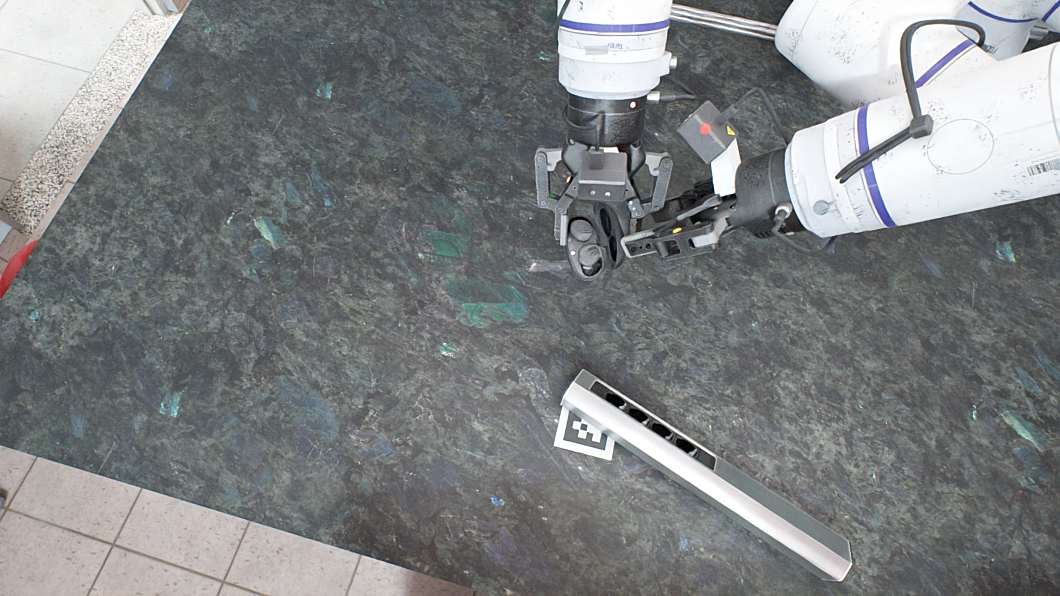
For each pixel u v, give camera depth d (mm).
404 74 1143
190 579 1546
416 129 1097
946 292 994
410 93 1127
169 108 1106
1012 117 412
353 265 996
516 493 868
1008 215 1049
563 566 834
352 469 877
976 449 901
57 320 954
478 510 859
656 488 874
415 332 955
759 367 942
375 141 1087
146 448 884
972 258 1017
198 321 957
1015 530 860
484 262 1002
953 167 438
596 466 884
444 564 833
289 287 980
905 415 918
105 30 2204
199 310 964
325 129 1095
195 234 1013
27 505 1606
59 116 2063
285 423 900
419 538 845
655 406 917
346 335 952
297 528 847
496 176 1063
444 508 860
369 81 1136
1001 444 904
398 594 1540
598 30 528
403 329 957
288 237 1014
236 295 974
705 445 897
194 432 894
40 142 2023
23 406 904
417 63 1153
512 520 855
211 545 1576
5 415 899
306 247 1007
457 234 1020
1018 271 1010
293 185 1051
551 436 899
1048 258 1019
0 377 920
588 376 900
